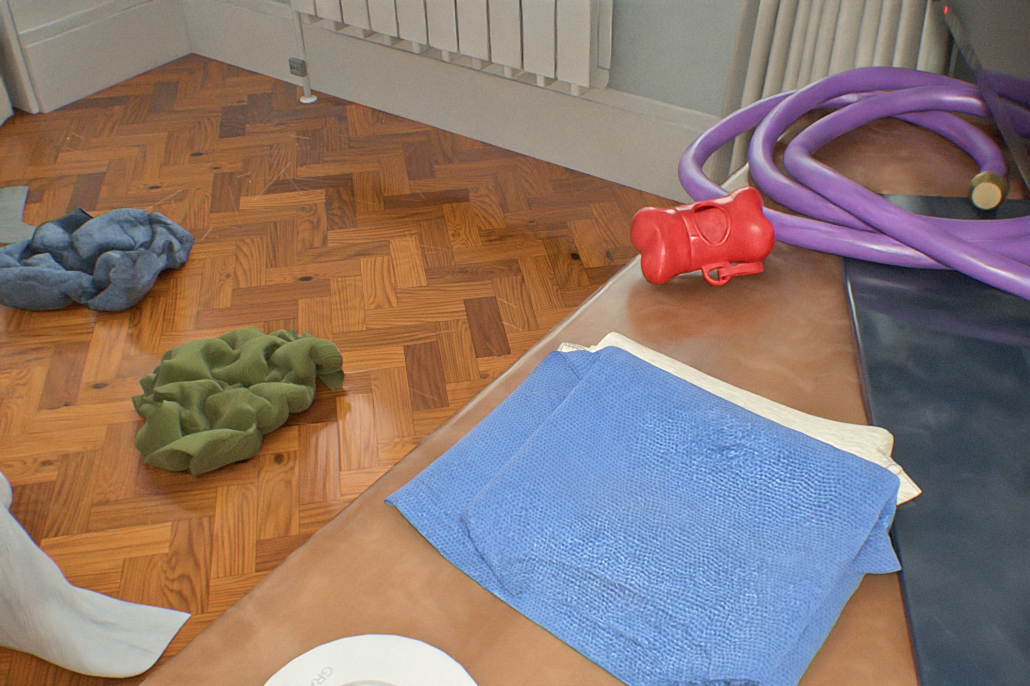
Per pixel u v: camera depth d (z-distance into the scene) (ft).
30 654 4.744
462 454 1.760
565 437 1.738
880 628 1.525
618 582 1.577
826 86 2.763
